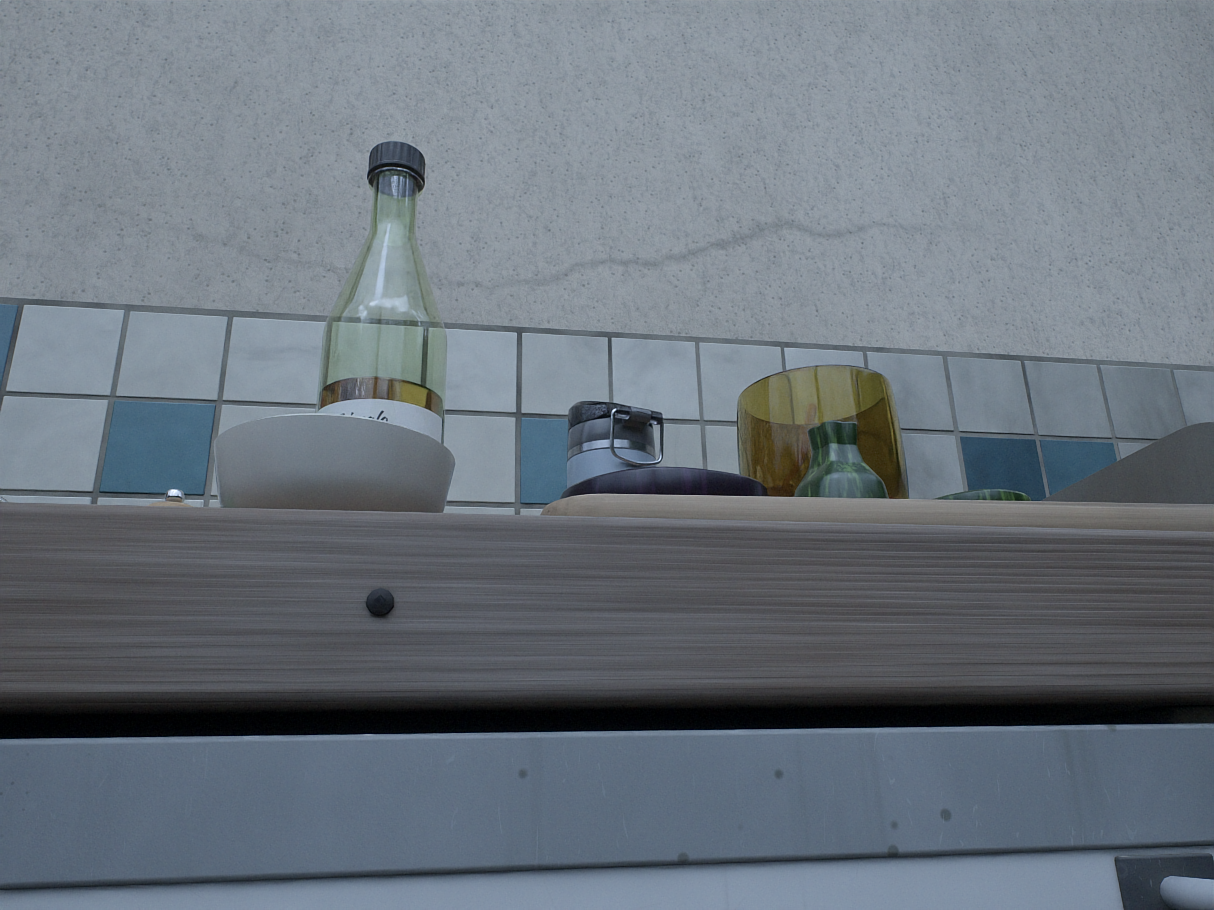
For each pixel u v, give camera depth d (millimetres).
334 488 334
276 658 273
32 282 985
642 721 395
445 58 1171
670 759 285
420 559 290
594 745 283
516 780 276
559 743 281
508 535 297
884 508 351
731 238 1150
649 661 291
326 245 1056
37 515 276
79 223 1016
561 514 341
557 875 271
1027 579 322
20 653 263
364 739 273
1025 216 1239
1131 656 319
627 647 292
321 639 277
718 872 278
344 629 279
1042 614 319
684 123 1198
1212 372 1165
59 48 1086
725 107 1218
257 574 281
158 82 1092
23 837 250
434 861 265
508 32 1201
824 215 1185
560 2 1232
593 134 1169
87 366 935
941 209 1220
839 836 285
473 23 1197
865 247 1179
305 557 285
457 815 270
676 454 1008
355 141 1109
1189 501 562
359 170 1096
